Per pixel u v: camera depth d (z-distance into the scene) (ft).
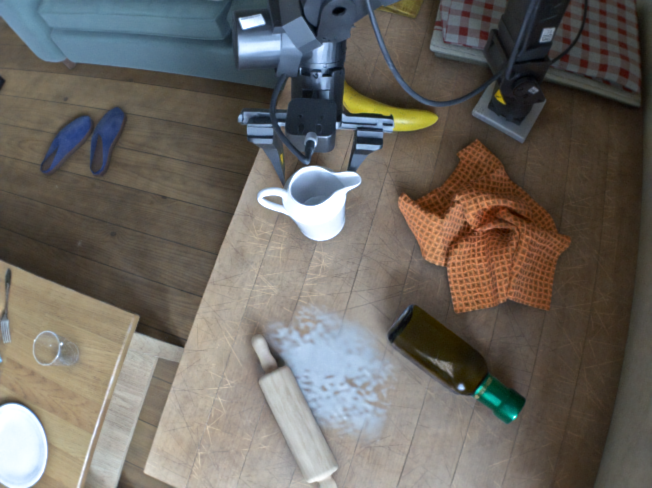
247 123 1.768
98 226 5.426
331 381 1.998
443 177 2.205
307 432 1.824
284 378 1.902
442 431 1.884
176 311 5.007
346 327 2.060
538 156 2.179
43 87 6.250
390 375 1.979
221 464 1.949
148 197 5.449
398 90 2.370
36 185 5.737
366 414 1.941
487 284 2.015
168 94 5.858
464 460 1.837
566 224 2.067
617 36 2.182
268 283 2.158
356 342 2.036
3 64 6.581
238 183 5.353
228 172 5.410
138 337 3.862
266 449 1.948
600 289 1.962
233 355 2.082
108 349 3.428
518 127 2.188
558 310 1.963
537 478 1.771
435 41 2.309
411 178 2.222
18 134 6.053
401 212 2.180
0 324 3.604
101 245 5.348
